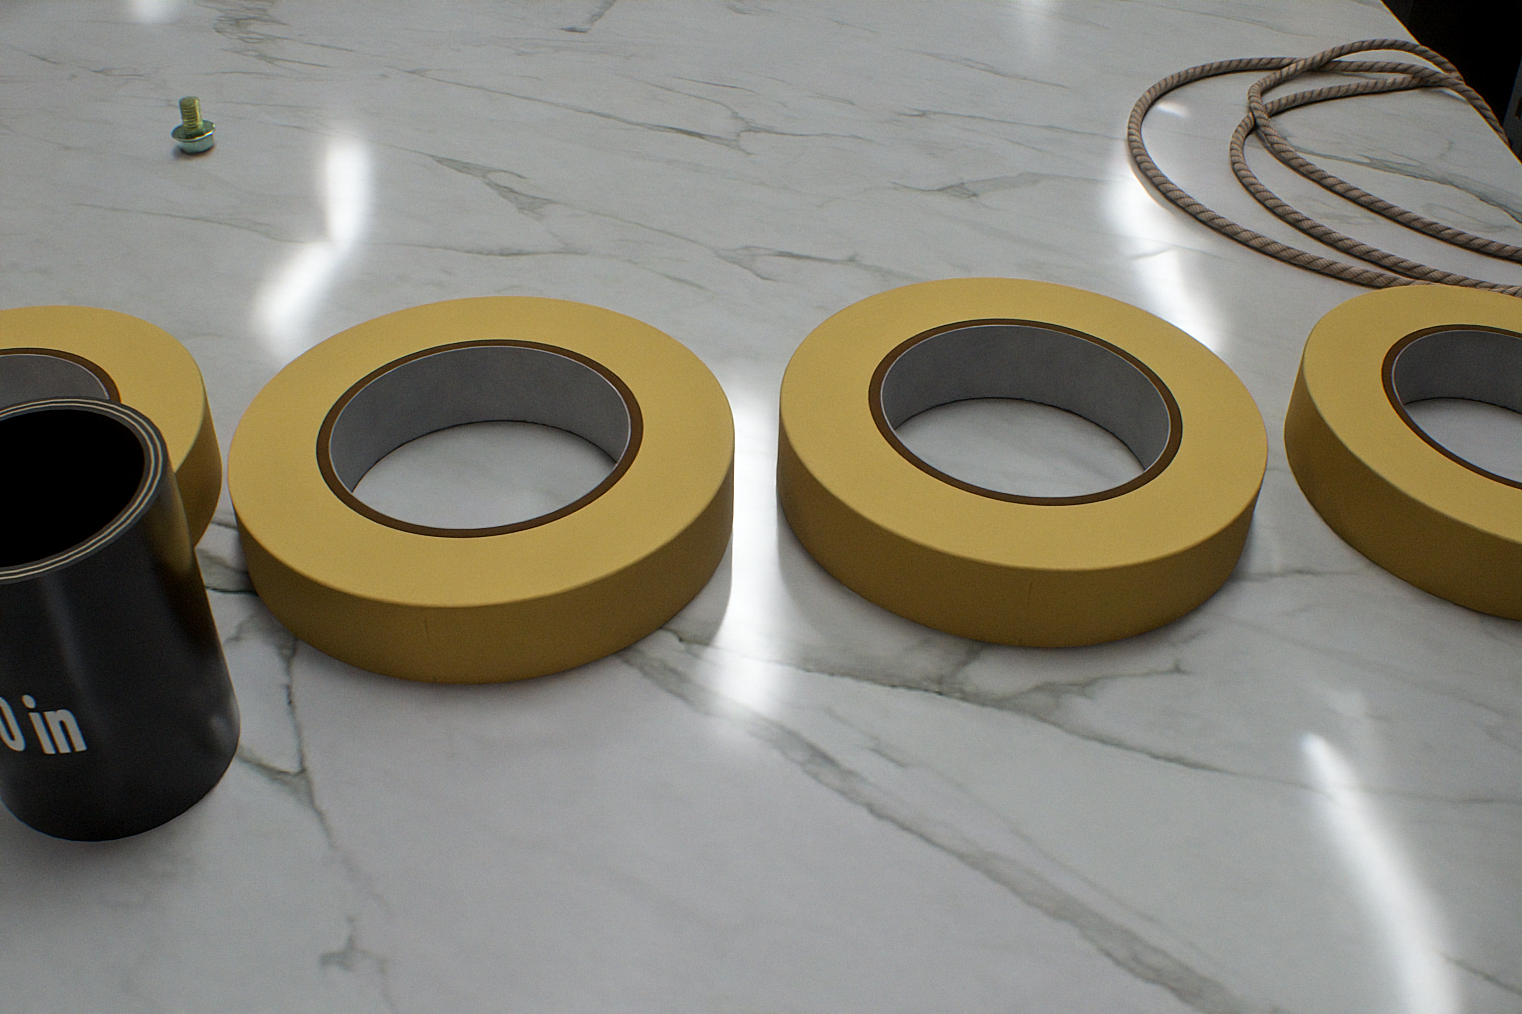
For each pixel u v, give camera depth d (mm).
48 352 421
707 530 384
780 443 413
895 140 586
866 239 528
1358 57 678
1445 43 2297
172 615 308
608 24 665
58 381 425
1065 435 447
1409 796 347
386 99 604
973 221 540
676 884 324
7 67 634
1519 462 446
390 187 548
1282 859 332
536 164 563
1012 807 343
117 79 621
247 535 369
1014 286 460
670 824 336
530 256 513
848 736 358
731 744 355
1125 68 649
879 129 592
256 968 302
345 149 570
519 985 303
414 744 351
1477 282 517
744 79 624
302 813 334
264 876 320
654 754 352
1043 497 385
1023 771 351
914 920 319
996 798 345
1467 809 343
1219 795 346
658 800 341
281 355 466
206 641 326
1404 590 401
